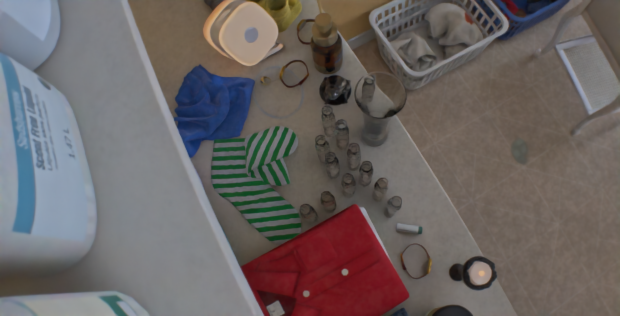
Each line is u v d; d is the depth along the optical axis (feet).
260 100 2.684
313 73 2.698
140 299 0.771
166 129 0.873
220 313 0.748
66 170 0.748
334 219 2.177
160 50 2.903
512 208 5.100
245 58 2.471
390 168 2.457
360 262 2.061
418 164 2.445
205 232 0.797
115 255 0.803
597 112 4.566
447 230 2.312
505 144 5.359
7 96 0.643
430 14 5.548
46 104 0.775
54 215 0.669
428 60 5.527
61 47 0.988
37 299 0.514
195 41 2.887
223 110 2.581
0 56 0.685
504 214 5.092
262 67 2.755
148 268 0.788
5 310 0.455
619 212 4.875
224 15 2.380
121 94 0.915
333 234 2.143
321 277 2.069
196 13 2.964
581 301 4.621
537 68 5.627
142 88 0.912
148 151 0.863
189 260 0.784
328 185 2.470
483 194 5.203
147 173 0.848
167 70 2.842
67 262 0.755
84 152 0.863
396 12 5.435
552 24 5.816
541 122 5.385
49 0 0.962
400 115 5.650
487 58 5.760
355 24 5.452
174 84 2.800
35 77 0.795
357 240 2.115
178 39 2.912
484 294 2.178
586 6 4.211
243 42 2.414
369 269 2.060
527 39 5.783
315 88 2.664
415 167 2.442
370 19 5.180
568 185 5.083
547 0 5.637
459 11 5.414
